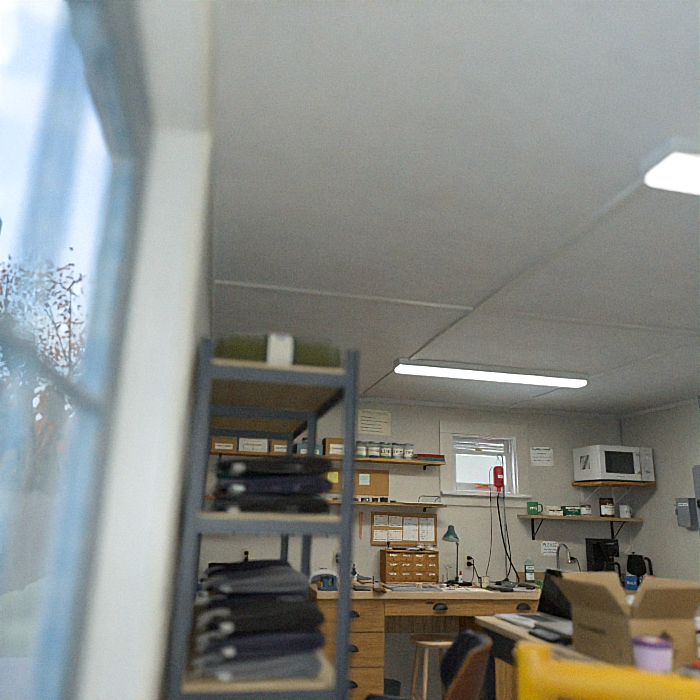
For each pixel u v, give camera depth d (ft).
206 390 5.330
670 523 14.803
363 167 5.278
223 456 14.388
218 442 13.864
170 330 3.281
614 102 4.361
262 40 3.893
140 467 3.080
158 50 2.937
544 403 15.596
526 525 15.616
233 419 8.710
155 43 2.894
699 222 6.044
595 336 9.850
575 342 10.215
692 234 6.297
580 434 16.587
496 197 5.698
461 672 6.644
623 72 4.068
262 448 14.026
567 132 4.714
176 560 5.522
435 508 15.202
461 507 15.355
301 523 5.239
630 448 15.329
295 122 4.700
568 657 7.153
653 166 4.921
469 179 5.411
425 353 11.053
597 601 6.848
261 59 4.057
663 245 6.566
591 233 6.347
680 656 6.554
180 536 5.901
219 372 5.401
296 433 9.472
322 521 5.282
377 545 14.668
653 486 15.483
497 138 4.816
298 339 5.835
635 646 6.174
